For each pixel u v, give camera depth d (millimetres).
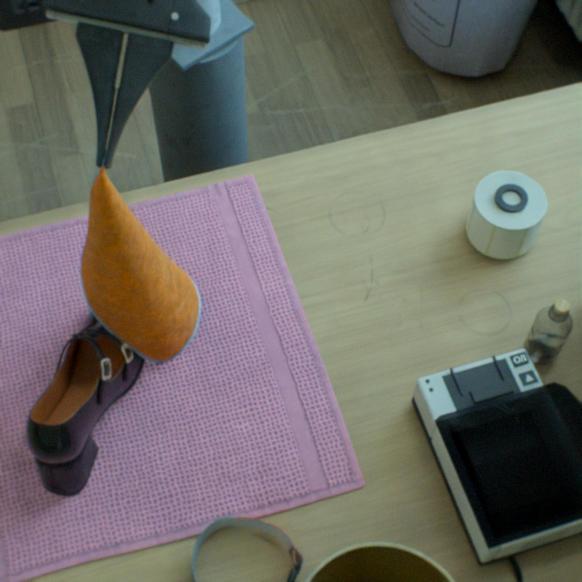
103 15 845
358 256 1177
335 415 1070
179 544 999
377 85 2309
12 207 2120
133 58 856
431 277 1164
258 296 1144
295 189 1225
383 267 1170
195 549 977
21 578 978
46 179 2159
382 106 2277
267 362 1101
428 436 1046
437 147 1262
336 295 1149
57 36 2373
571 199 1223
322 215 1206
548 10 2440
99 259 950
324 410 1073
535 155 1258
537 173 1243
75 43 2363
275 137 2227
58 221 1196
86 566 987
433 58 2247
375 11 2430
